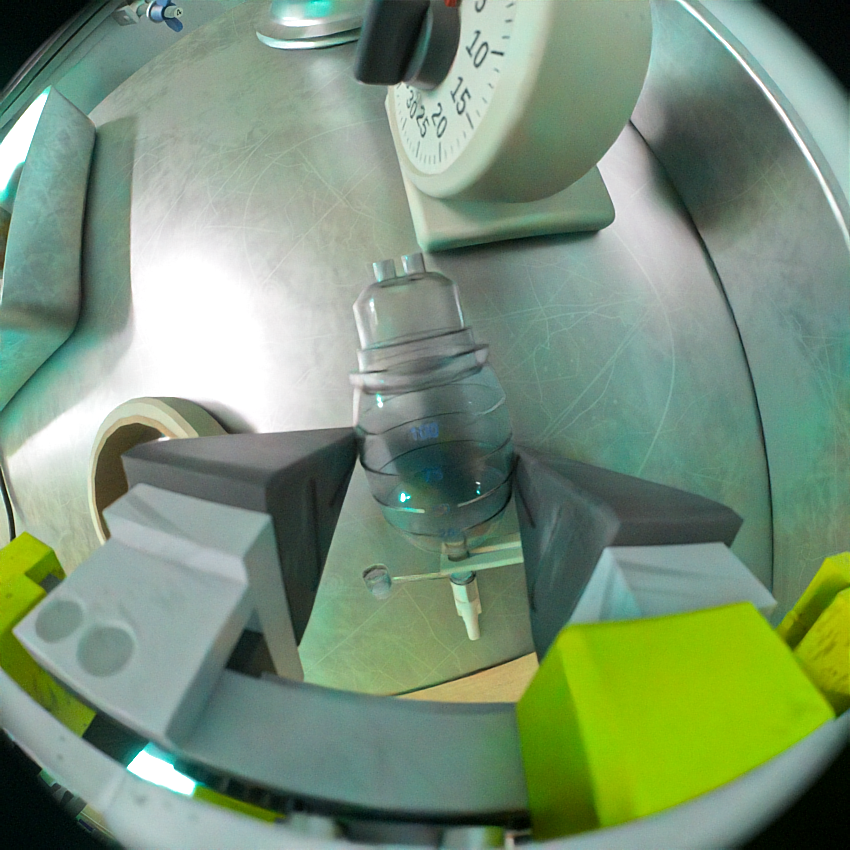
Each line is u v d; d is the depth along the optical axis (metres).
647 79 0.070
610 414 0.102
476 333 0.104
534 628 0.055
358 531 0.110
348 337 0.107
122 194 0.111
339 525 0.110
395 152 0.102
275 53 0.101
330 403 0.108
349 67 0.100
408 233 0.103
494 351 0.104
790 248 0.058
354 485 0.109
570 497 0.051
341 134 0.102
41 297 0.087
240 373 0.110
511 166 0.053
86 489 0.120
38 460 0.124
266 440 0.061
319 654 0.115
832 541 0.063
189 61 0.104
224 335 0.110
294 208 0.105
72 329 0.112
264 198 0.106
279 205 0.106
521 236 0.096
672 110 0.071
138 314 0.112
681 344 0.099
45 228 0.085
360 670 0.114
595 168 0.086
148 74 0.106
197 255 0.109
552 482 0.060
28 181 0.068
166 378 0.113
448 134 0.058
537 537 0.063
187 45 0.104
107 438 0.096
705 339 0.098
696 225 0.093
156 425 0.093
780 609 0.091
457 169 0.058
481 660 0.110
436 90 0.056
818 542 0.070
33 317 0.085
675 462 0.101
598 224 0.091
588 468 0.068
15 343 0.085
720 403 0.098
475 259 0.102
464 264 0.103
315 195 0.105
